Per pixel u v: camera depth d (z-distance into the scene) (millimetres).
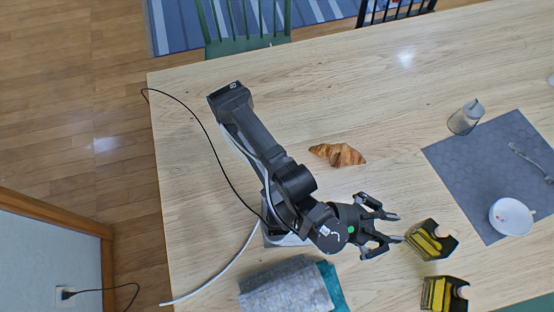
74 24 2136
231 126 717
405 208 846
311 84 1014
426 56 1055
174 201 861
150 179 1675
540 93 990
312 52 1067
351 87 1007
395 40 1085
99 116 1838
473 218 831
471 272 779
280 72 1035
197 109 980
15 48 2056
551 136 929
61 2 2223
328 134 940
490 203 846
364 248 601
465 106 870
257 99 993
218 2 2198
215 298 761
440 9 2155
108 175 1687
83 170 1700
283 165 560
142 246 1534
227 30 2091
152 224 1577
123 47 2049
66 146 1760
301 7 2169
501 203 826
